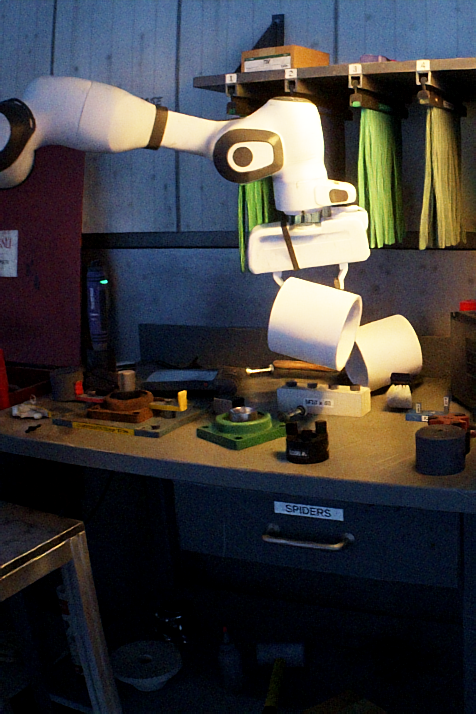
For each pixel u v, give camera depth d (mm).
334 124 1601
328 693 1511
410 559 1139
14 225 1894
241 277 1844
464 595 1140
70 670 1488
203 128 1294
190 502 1209
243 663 1601
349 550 1158
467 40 1658
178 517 1218
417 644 1678
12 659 1668
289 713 1434
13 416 1374
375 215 1475
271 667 1594
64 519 1212
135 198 1879
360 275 1780
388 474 1147
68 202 1851
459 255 1726
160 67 1819
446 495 1095
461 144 1692
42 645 1395
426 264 1744
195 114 1814
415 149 1714
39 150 1869
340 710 1377
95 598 1228
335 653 1665
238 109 1445
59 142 1134
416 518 1128
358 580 1890
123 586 2063
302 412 1437
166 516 1889
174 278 1884
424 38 1677
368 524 1145
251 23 1754
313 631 1754
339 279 1352
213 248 1853
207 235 1846
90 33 1851
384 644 1667
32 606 1380
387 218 1548
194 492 1204
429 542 1129
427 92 1360
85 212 1918
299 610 1849
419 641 1726
